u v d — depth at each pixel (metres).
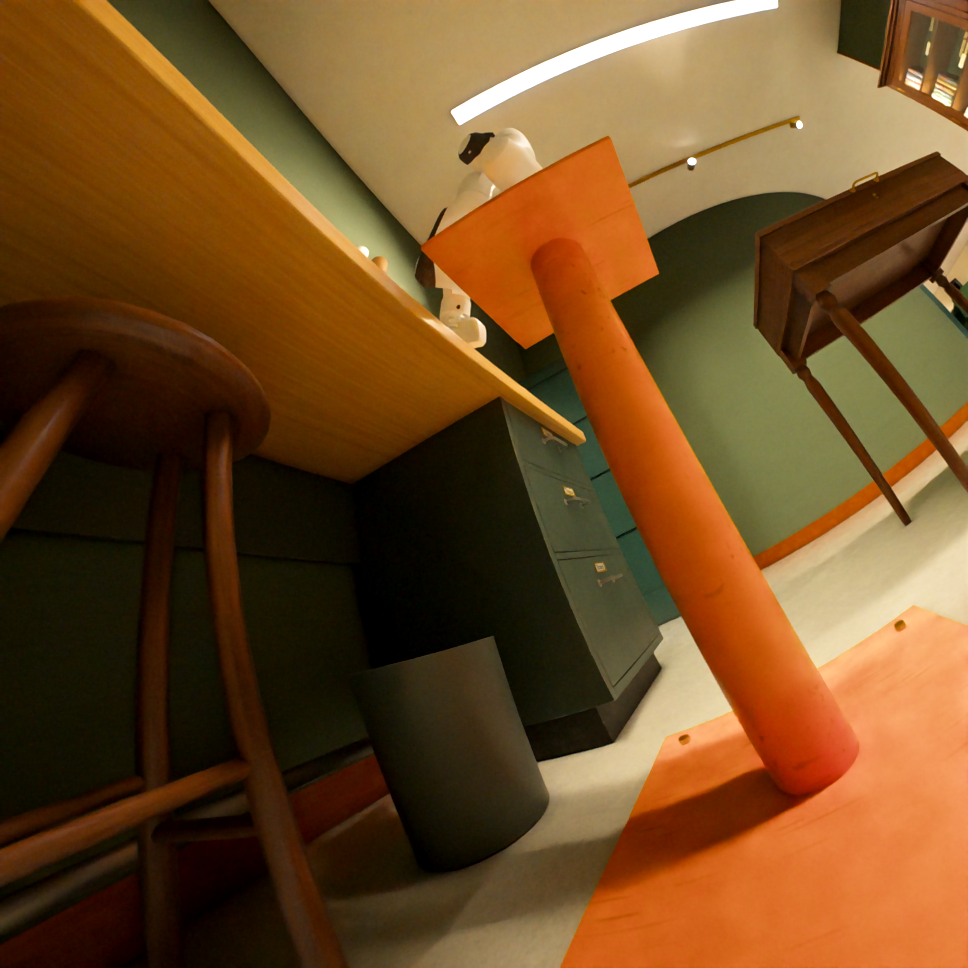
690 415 2.631
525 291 0.655
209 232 0.290
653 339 2.970
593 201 0.574
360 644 0.636
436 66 1.512
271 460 0.640
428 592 0.702
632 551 2.114
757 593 0.319
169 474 0.237
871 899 0.087
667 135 2.592
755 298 1.303
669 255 3.223
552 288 0.543
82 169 0.147
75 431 0.153
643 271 0.762
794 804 0.194
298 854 0.094
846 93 2.861
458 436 0.887
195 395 0.232
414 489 0.839
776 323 1.251
